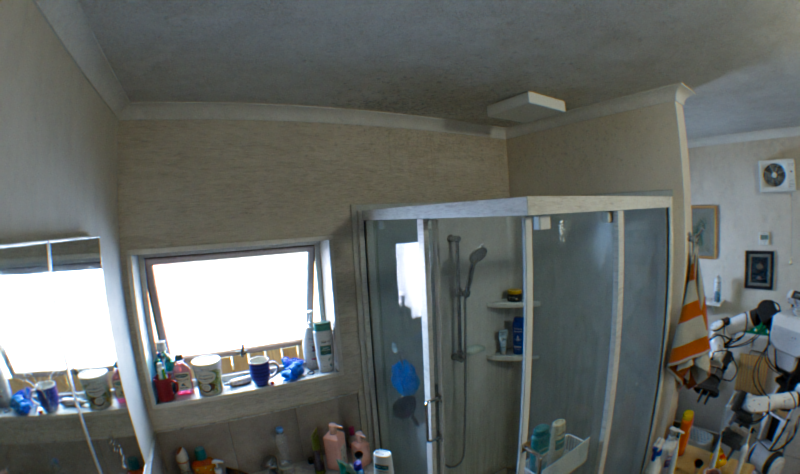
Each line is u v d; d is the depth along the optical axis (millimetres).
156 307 1361
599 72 1113
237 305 1569
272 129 1410
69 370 499
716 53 837
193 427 1225
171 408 1196
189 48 803
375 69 1104
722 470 988
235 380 1376
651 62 982
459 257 1886
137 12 591
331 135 1539
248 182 1368
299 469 1396
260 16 717
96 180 870
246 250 1500
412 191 1746
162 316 1400
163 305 1388
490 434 2043
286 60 974
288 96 1290
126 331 1072
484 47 961
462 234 1894
